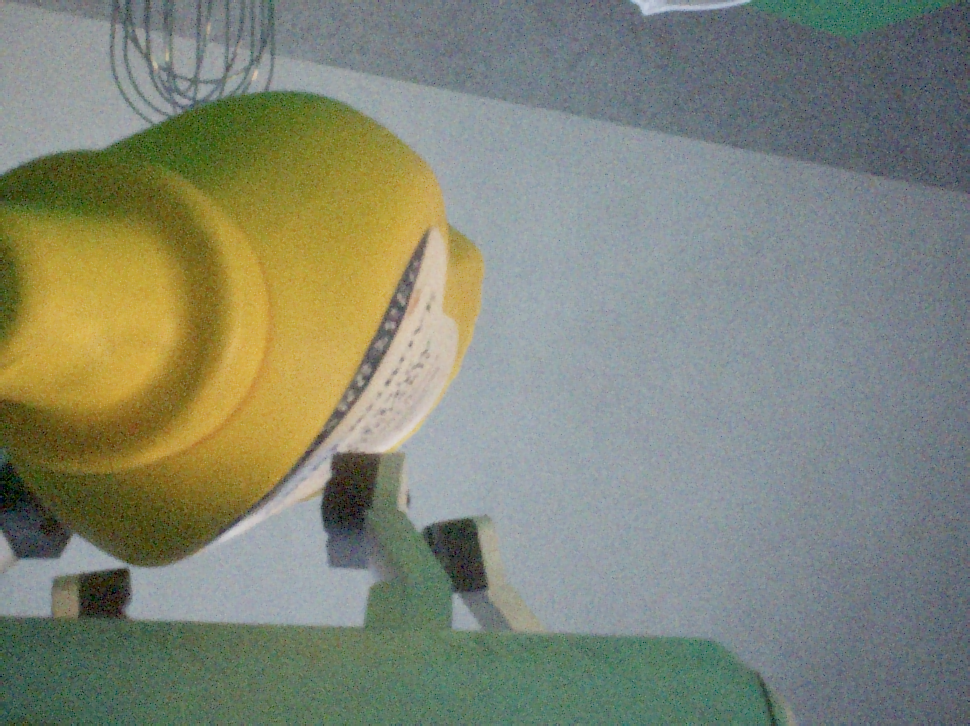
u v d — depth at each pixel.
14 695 0.105
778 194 1.055
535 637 0.114
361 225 0.121
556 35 0.887
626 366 0.960
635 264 0.957
